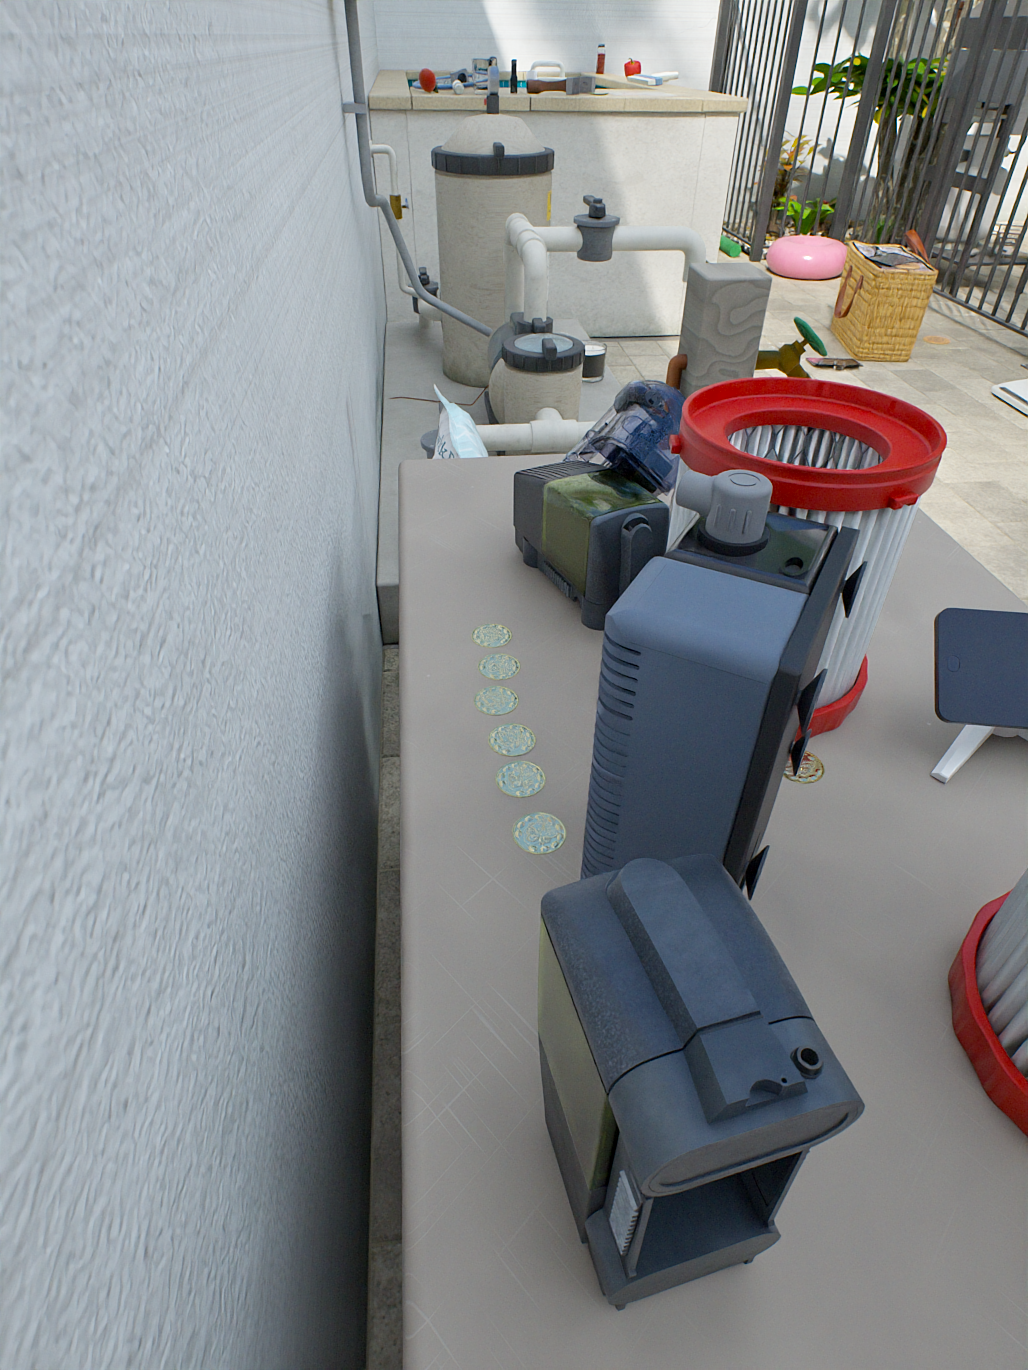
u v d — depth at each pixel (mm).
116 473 272
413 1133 344
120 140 298
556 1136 324
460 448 1046
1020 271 4143
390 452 1898
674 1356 286
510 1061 367
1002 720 497
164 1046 281
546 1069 318
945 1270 307
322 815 667
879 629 642
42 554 217
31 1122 192
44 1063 200
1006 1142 343
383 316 2689
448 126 2645
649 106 2661
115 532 268
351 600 1020
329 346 963
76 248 252
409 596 670
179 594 331
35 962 199
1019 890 362
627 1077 220
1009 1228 318
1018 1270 307
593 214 1749
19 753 198
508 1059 368
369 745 1132
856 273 2969
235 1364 336
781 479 427
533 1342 288
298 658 603
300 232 774
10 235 211
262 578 495
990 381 2792
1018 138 5022
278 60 707
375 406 1854
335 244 1130
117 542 269
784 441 545
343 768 826
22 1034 191
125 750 264
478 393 2219
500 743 532
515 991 394
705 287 1052
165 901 291
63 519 230
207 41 446
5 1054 183
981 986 378
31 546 211
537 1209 321
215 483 399
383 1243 779
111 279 280
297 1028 508
